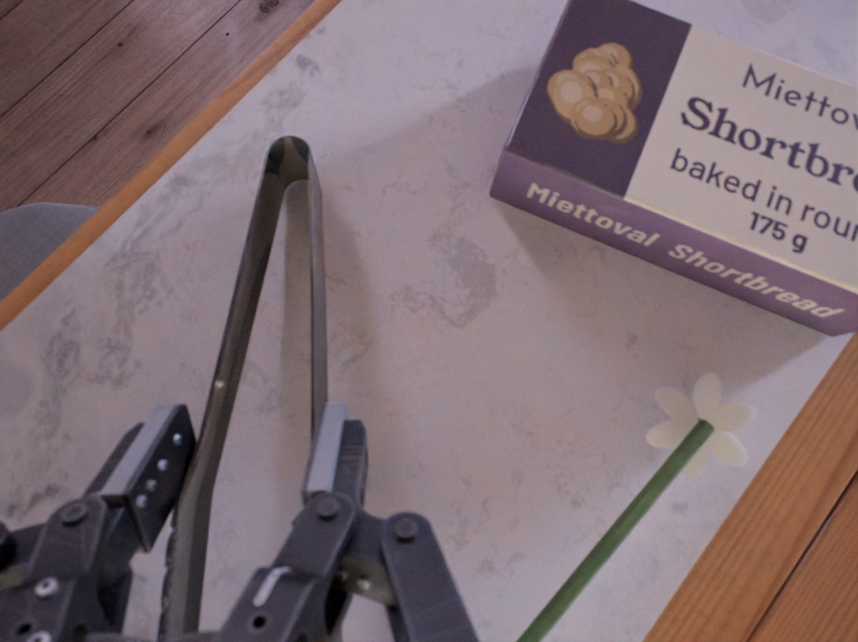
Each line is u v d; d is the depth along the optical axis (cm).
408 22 24.5
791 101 19.9
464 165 23.4
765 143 19.5
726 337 22.3
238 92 23.9
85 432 20.8
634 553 20.6
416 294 22.2
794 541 21.2
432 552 11.9
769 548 21.1
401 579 11.3
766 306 22.1
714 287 22.3
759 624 20.8
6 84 104.7
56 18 107.6
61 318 21.5
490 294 22.3
